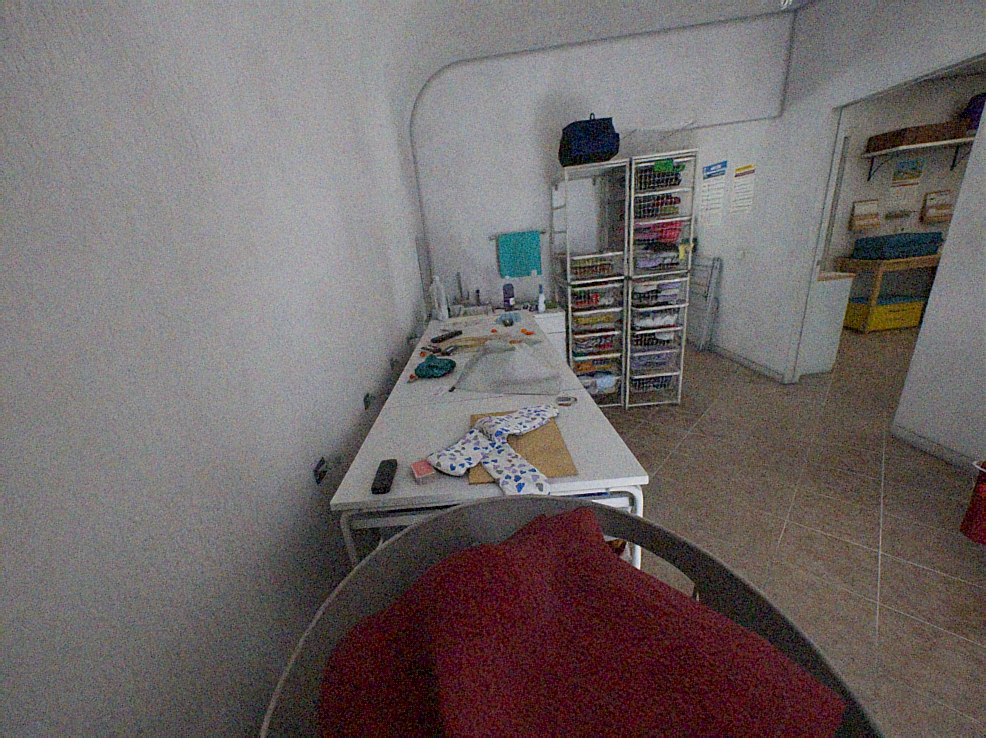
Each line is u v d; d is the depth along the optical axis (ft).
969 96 12.555
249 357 2.343
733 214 11.951
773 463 7.446
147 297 1.673
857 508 6.143
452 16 7.021
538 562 0.991
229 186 2.321
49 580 1.212
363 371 4.431
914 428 7.421
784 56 9.371
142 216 1.690
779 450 7.812
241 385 2.241
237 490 2.115
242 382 2.253
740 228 11.708
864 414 8.697
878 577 5.011
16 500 1.150
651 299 9.257
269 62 2.972
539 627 0.892
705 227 13.480
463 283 11.359
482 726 0.704
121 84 1.653
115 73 1.630
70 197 1.395
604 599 0.992
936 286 6.823
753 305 11.489
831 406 9.195
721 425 8.973
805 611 4.710
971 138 11.833
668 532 1.365
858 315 13.903
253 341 2.400
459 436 2.977
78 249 1.404
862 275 14.516
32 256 1.257
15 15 1.280
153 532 1.586
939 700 3.751
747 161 11.124
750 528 6.017
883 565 5.162
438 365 4.337
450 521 1.622
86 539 1.331
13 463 1.152
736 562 5.472
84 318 1.400
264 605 2.243
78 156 1.439
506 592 0.877
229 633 1.948
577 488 2.291
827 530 5.809
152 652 1.528
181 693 1.639
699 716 0.745
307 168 3.470
